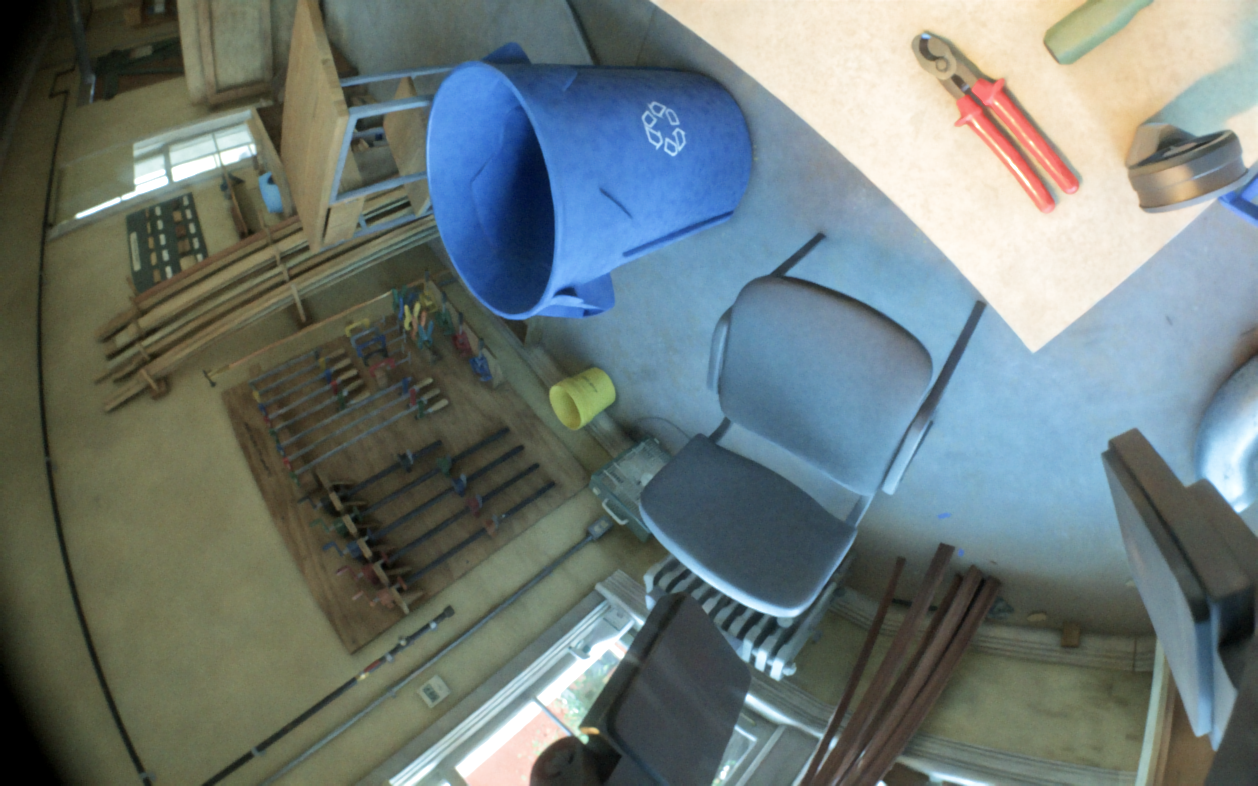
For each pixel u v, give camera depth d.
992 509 1.473
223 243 2.277
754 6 0.485
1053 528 1.353
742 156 1.458
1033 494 1.363
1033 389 1.257
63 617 0.918
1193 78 0.272
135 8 3.098
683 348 2.054
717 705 0.098
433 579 1.768
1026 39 0.348
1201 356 0.924
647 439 2.424
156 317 1.734
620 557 2.162
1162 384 1.014
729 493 1.230
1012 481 1.395
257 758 1.074
